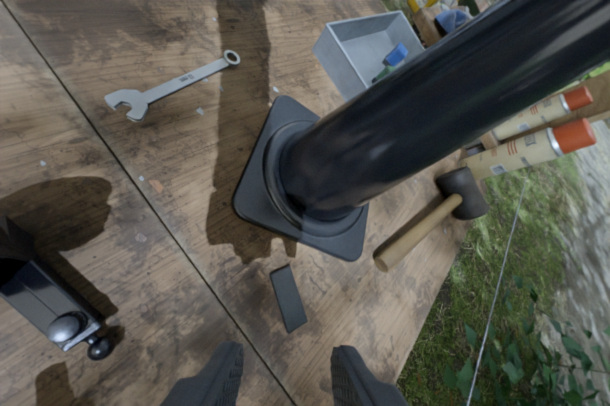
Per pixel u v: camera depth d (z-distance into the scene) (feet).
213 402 0.204
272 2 1.201
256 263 0.814
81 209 0.612
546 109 2.100
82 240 0.597
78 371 0.537
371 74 1.500
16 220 0.547
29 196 0.568
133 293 0.623
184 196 0.749
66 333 0.482
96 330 0.528
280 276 0.824
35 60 0.641
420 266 1.275
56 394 0.512
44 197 0.581
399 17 1.652
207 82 0.894
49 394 0.507
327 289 0.935
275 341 0.780
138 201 0.681
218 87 0.913
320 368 0.836
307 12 1.333
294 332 0.821
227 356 0.288
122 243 0.638
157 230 0.687
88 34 0.725
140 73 0.775
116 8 0.789
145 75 0.782
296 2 1.304
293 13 1.266
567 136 1.313
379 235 1.170
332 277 0.962
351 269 1.023
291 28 1.226
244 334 0.747
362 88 1.189
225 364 0.268
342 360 0.292
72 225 0.595
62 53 0.677
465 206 1.452
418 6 9.281
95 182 0.641
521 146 1.482
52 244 0.568
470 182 1.423
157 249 0.675
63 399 0.515
